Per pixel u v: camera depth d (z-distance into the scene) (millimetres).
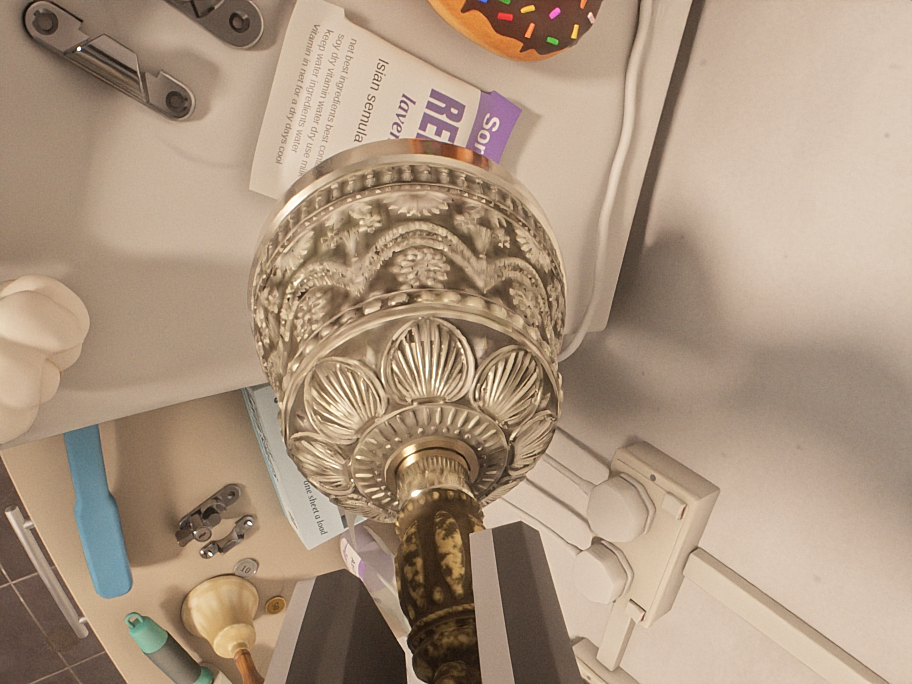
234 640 414
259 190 159
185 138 133
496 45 177
